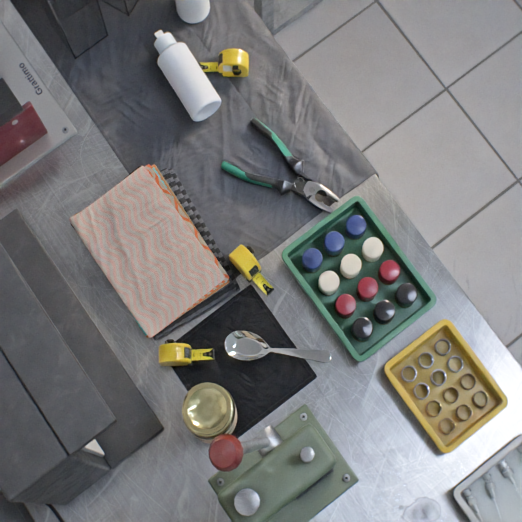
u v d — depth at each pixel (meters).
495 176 2.613
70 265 1.644
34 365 1.266
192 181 1.671
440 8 2.718
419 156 2.627
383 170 2.619
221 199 1.664
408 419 1.584
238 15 1.735
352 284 1.628
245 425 1.584
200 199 1.664
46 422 1.252
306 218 1.656
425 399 1.587
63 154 1.686
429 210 2.595
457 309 1.622
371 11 2.718
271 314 1.620
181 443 1.579
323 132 1.688
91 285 1.636
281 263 1.641
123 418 1.569
